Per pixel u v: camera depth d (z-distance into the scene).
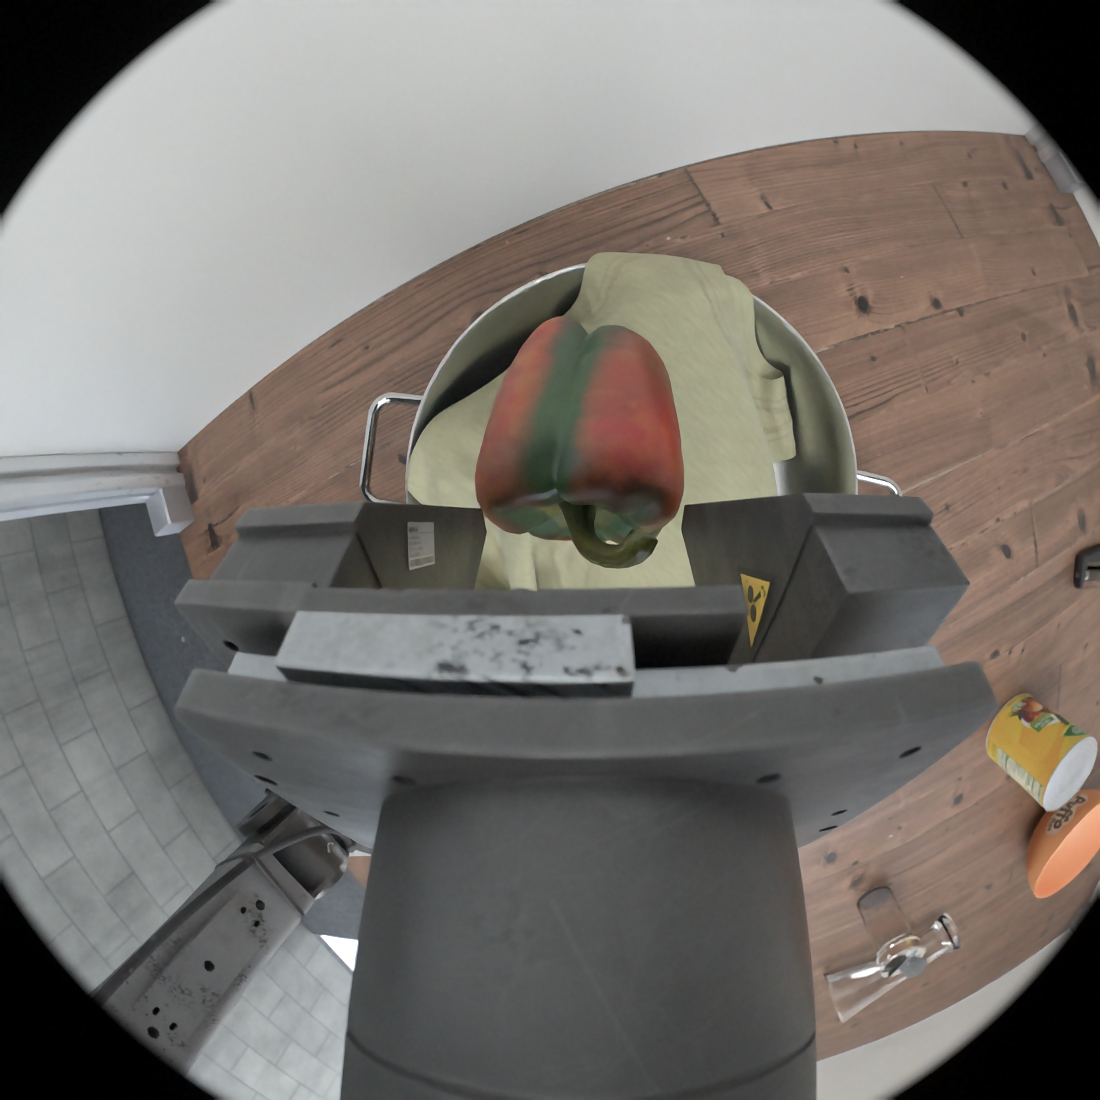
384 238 0.257
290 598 0.053
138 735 1.400
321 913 1.658
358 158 0.176
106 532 1.515
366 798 0.054
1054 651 0.275
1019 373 0.251
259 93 0.105
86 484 0.267
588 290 0.253
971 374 0.263
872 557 0.057
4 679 0.849
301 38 0.087
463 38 0.120
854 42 0.130
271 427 0.362
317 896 0.249
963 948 0.334
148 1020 0.081
